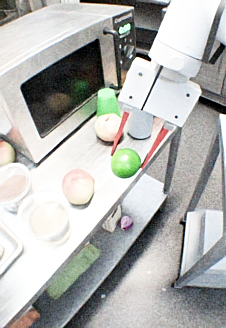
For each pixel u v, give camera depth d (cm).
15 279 45.4
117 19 61.7
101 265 106.5
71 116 67.2
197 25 24.4
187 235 117.8
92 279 102.2
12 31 60.8
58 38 50.3
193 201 116.0
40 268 47.2
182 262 108.7
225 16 22.3
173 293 116.2
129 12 64.1
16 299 42.3
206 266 66.7
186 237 117.1
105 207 56.2
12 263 47.9
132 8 64.3
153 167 173.2
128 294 118.3
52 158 67.2
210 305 108.5
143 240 138.9
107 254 110.0
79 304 94.4
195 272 75.5
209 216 111.6
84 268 100.3
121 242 113.5
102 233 117.3
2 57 47.5
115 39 60.0
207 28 24.5
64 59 55.0
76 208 56.5
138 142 68.6
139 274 125.5
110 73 72.5
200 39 25.7
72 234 52.2
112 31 58.7
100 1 264.7
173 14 25.3
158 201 126.6
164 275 123.7
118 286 121.8
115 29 63.4
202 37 25.5
